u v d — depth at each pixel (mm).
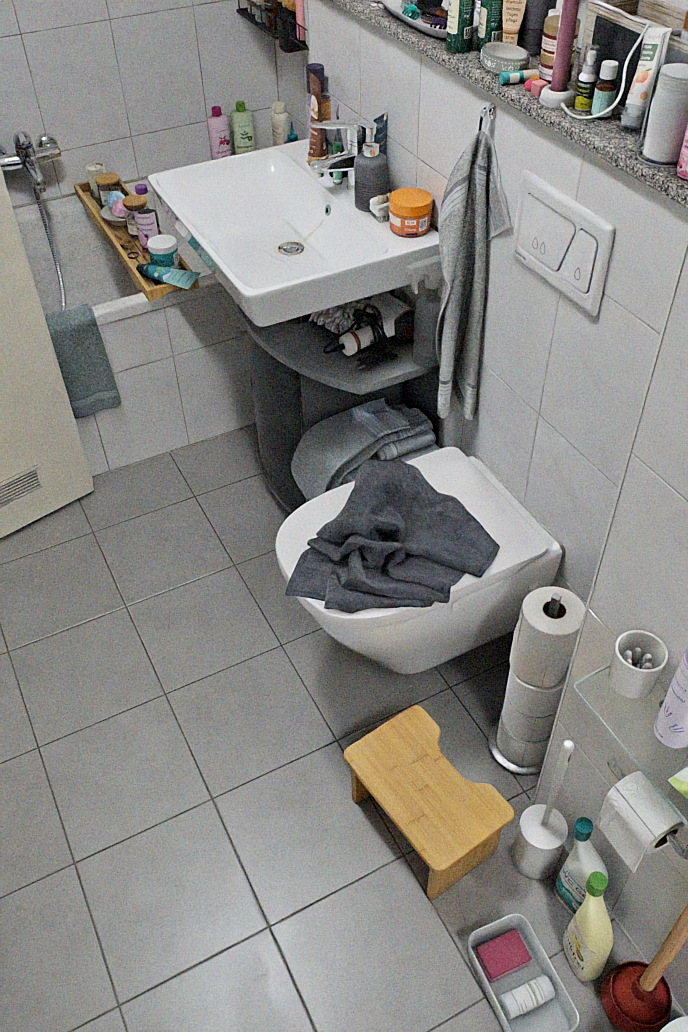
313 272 1982
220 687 2147
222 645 2234
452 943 1727
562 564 1922
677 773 1204
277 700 2119
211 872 1831
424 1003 1653
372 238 1916
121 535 2507
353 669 2178
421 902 1783
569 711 1636
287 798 1943
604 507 1712
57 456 2461
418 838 1684
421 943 1728
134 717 2091
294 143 2233
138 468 2703
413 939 1733
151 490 2634
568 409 1708
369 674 2168
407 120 1873
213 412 2735
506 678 2154
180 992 1671
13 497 2437
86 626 2282
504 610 1941
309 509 1919
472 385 1962
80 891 1807
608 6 1409
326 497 1944
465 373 1959
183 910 1777
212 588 2366
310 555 1806
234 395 2731
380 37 1857
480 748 2023
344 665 2187
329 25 2033
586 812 1714
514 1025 1622
